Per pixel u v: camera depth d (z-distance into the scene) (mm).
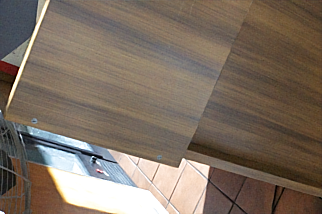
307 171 1104
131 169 2748
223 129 981
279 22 957
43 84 685
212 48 769
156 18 719
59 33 672
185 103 780
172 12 726
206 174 2173
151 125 768
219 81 945
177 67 756
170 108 772
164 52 740
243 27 930
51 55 677
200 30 752
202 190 2162
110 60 712
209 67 777
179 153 803
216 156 934
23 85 675
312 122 1066
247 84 972
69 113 712
